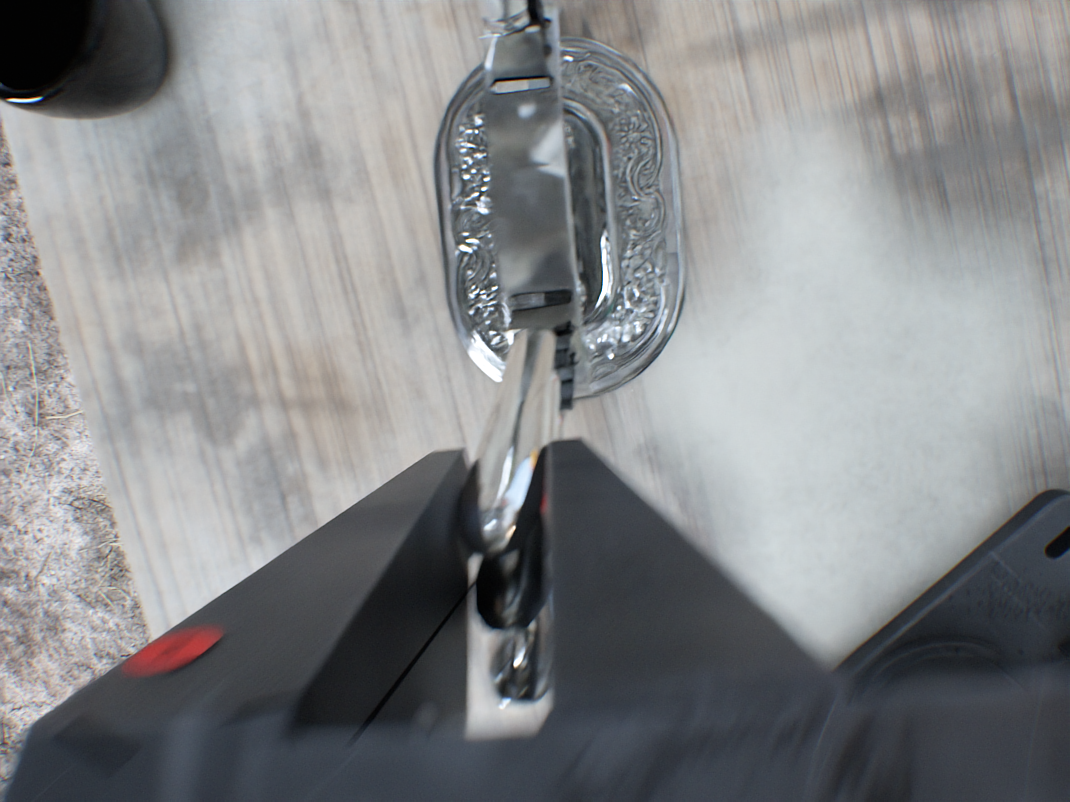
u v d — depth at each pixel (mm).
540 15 186
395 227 284
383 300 289
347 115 282
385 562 74
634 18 262
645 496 91
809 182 259
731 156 263
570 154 263
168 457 311
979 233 253
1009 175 250
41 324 1165
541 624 137
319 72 281
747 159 262
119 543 1192
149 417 310
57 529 1207
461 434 291
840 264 260
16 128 304
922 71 250
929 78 250
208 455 308
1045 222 250
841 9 251
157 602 321
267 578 73
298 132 285
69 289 309
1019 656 257
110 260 304
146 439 312
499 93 197
